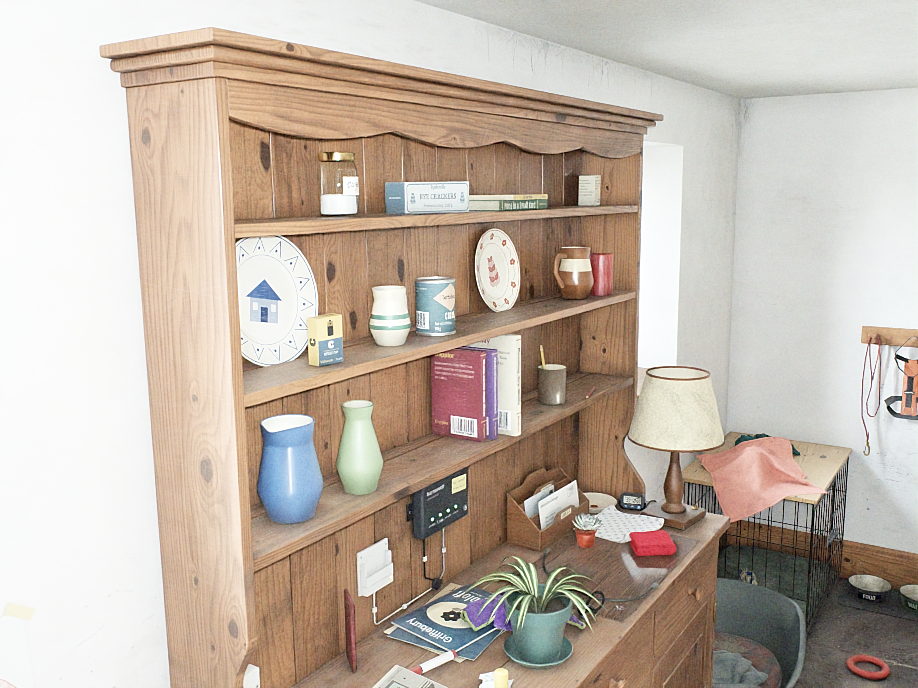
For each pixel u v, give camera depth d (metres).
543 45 2.379
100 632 1.348
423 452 1.855
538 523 2.338
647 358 3.614
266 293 1.514
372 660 1.769
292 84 1.284
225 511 1.296
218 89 1.179
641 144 2.465
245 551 1.295
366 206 1.745
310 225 1.359
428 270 1.946
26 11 1.167
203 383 1.280
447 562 2.120
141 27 1.318
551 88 2.441
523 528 2.311
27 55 1.173
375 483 1.608
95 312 1.293
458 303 2.062
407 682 1.584
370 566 1.847
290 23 1.577
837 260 3.877
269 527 1.446
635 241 2.514
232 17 1.463
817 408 4.020
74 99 1.236
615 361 2.606
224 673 1.357
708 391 2.382
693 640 2.442
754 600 3.416
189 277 1.261
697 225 3.628
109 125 1.286
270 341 1.516
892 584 3.937
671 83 3.231
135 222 1.338
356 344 1.693
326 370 1.441
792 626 3.254
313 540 1.429
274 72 1.252
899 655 3.372
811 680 3.211
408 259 1.879
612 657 1.815
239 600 1.310
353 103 1.414
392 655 1.788
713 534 2.398
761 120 3.965
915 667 3.289
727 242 4.016
